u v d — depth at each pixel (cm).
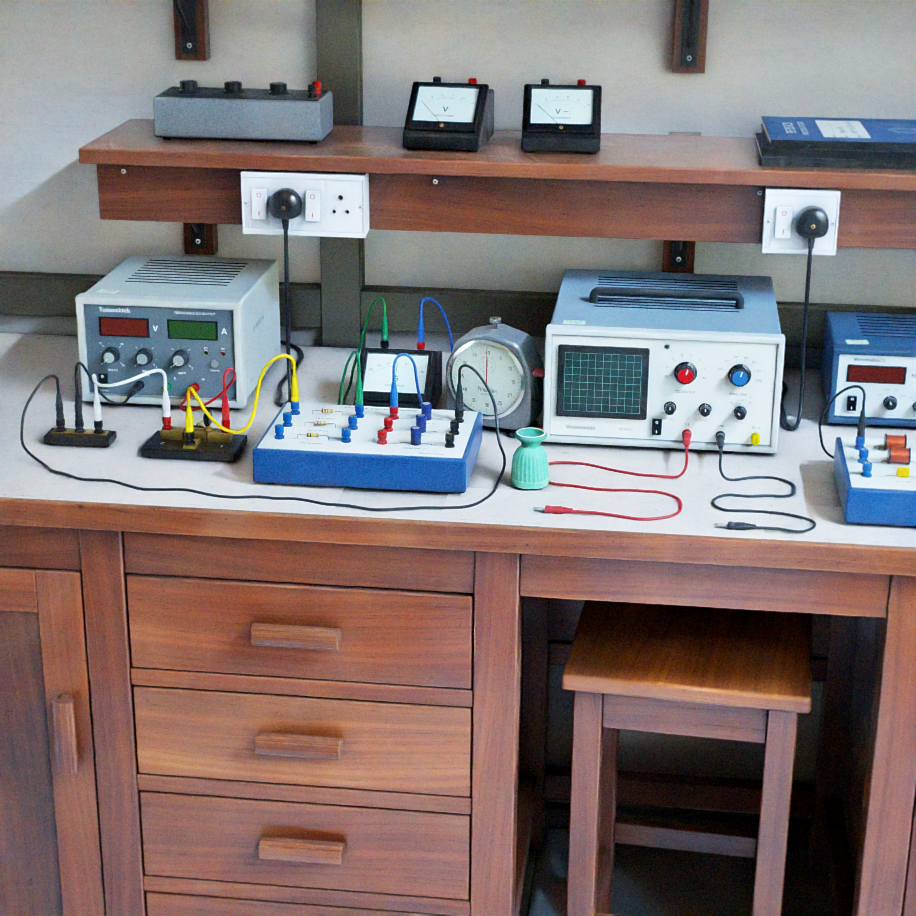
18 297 285.9
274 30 268.6
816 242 242.1
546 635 286.4
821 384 265.9
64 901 243.5
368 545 219.8
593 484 226.6
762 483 227.4
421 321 252.5
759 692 227.6
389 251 278.4
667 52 262.7
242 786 233.6
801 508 219.5
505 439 242.1
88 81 274.9
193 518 218.0
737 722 231.7
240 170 253.2
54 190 281.6
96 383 231.3
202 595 224.5
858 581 213.5
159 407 253.4
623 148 253.4
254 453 223.3
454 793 230.0
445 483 221.5
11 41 274.2
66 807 238.2
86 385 252.8
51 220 283.4
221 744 231.7
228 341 248.3
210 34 270.0
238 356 248.4
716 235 248.1
